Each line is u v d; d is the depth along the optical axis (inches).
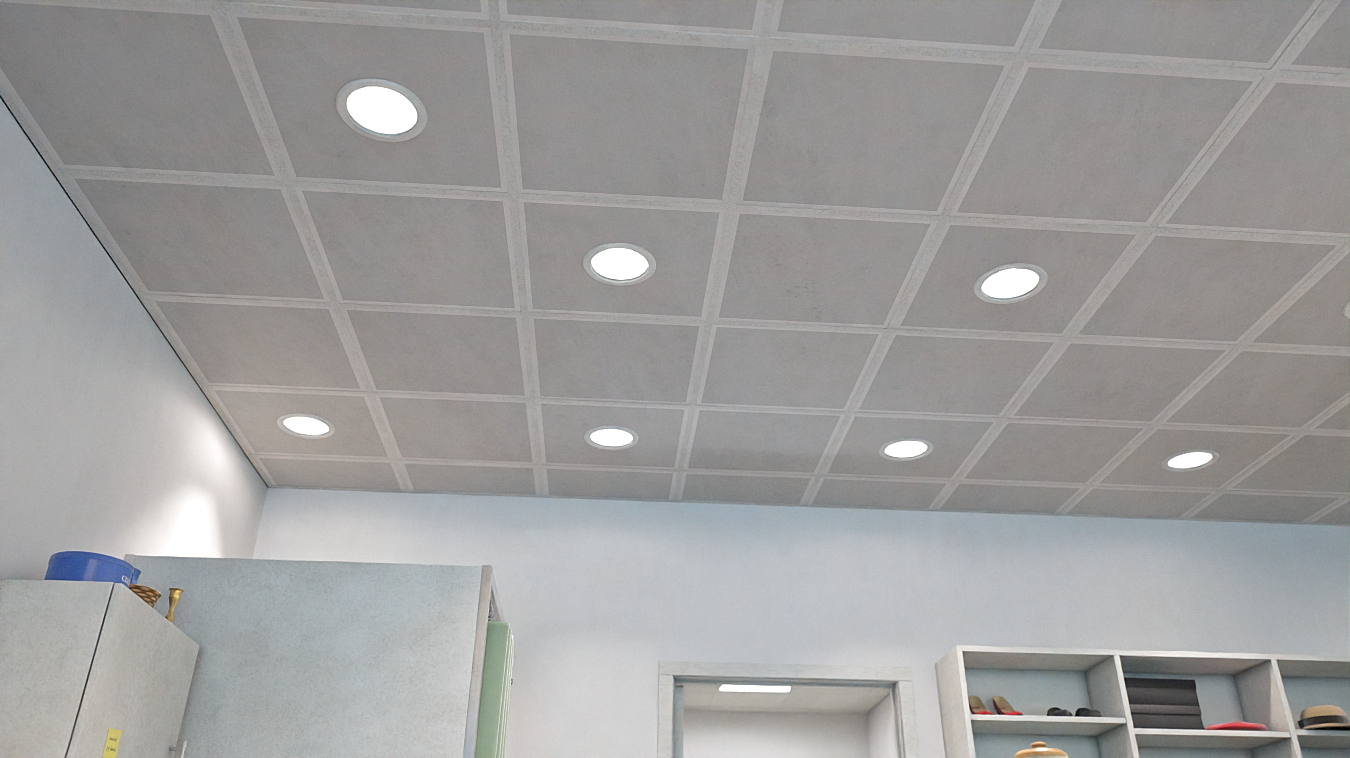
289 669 124.23
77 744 94.95
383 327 135.56
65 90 98.56
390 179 109.58
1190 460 172.62
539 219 115.43
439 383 148.80
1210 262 121.68
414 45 93.40
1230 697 176.96
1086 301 129.06
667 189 110.72
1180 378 146.06
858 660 175.66
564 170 108.13
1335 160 106.02
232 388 150.31
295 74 96.58
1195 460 172.22
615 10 89.76
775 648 175.57
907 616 180.03
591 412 156.42
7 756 93.95
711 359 142.25
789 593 180.41
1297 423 158.03
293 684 123.43
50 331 110.07
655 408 155.12
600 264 124.62
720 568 181.65
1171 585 186.53
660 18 90.50
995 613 181.50
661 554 182.07
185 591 127.76
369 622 127.64
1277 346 138.20
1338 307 129.90
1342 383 146.97
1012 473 175.07
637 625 175.68
